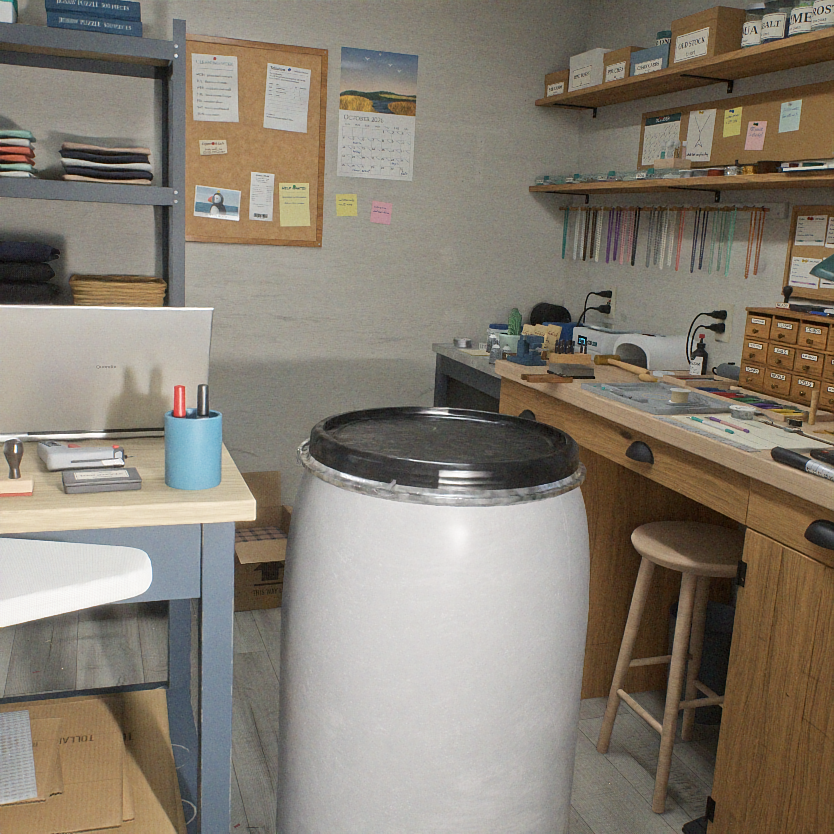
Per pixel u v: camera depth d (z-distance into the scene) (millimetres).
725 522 2646
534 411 2583
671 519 2582
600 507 2498
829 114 2320
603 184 2986
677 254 2841
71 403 1503
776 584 1672
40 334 1428
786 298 2357
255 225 3209
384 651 1297
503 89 3403
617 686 2293
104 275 3094
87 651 2739
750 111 2598
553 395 2440
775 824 1684
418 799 1329
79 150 2755
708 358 2810
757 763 1728
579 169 3534
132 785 1589
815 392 2012
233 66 3078
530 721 1351
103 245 3074
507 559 1289
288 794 1470
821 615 1569
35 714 1765
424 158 3362
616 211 3260
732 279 2698
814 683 1587
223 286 3227
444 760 1317
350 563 1309
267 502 3408
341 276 3354
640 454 2047
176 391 1306
